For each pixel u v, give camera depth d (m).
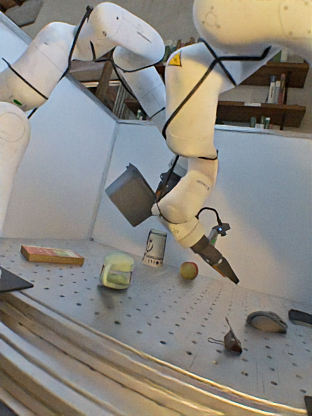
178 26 2.122
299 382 0.355
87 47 0.486
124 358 0.291
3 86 0.410
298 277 1.013
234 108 1.587
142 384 0.276
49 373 0.229
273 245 1.075
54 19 2.886
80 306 0.497
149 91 0.612
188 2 2.131
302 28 0.184
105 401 0.204
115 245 1.375
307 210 1.044
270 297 0.993
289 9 0.177
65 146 1.147
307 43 0.192
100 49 0.487
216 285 1.014
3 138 0.368
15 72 0.390
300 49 0.205
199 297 0.777
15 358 0.228
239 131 1.216
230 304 0.771
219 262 0.544
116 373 0.291
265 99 1.721
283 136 1.134
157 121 0.632
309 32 0.182
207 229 1.198
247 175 1.169
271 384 0.344
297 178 1.082
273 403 0.241
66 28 0.474
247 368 0.386
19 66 0.395
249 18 0.200
